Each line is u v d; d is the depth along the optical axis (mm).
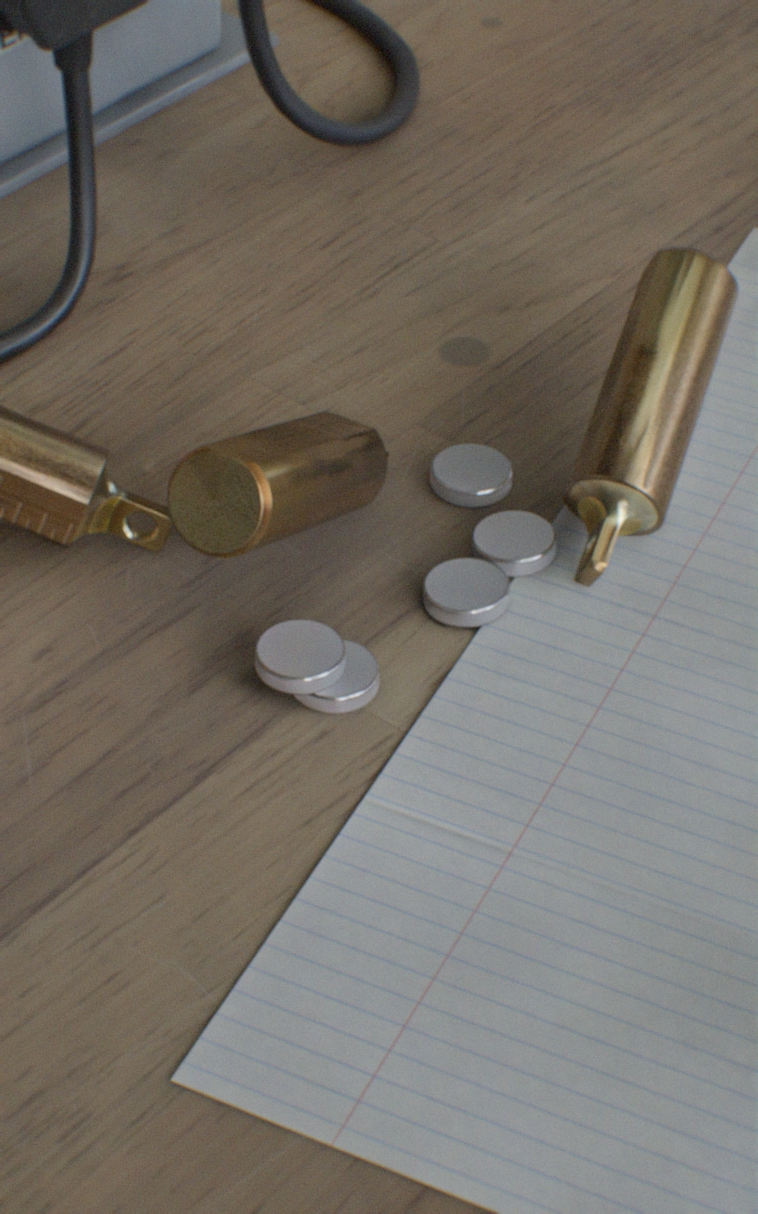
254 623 583
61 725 556
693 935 513
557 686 568
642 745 555
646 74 779
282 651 561
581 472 594
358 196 721
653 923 516
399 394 651
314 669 557
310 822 536
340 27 796
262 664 558
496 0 813
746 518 615
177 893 520
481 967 506
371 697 563
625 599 591
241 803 540
